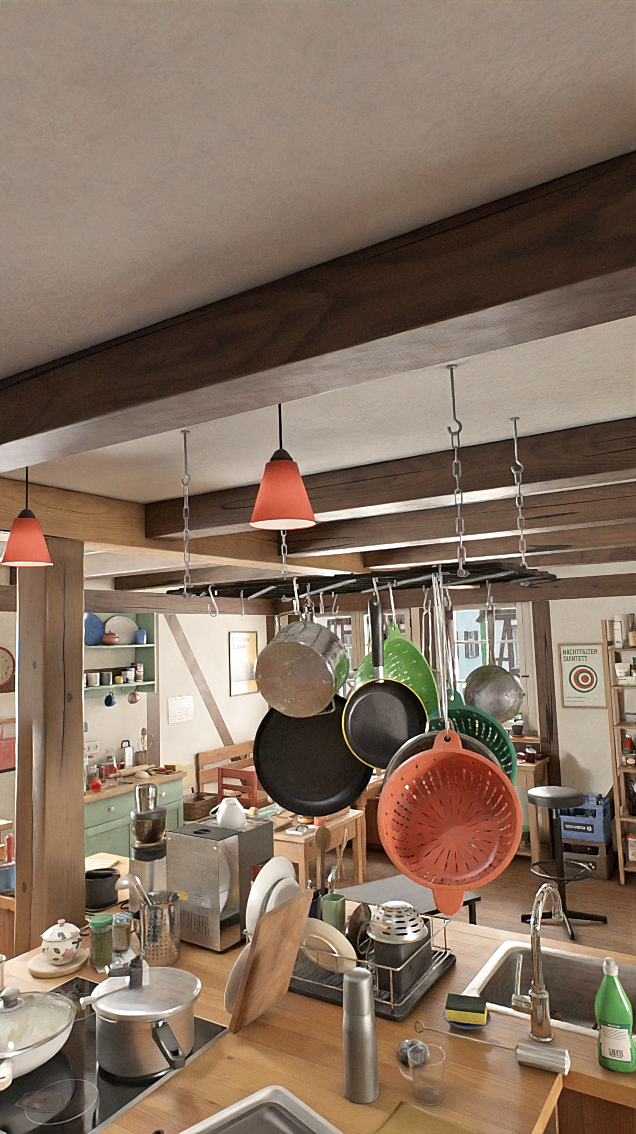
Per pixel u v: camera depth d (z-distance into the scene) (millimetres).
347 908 2510
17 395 1433
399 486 2238
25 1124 1424
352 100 737
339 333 1028
